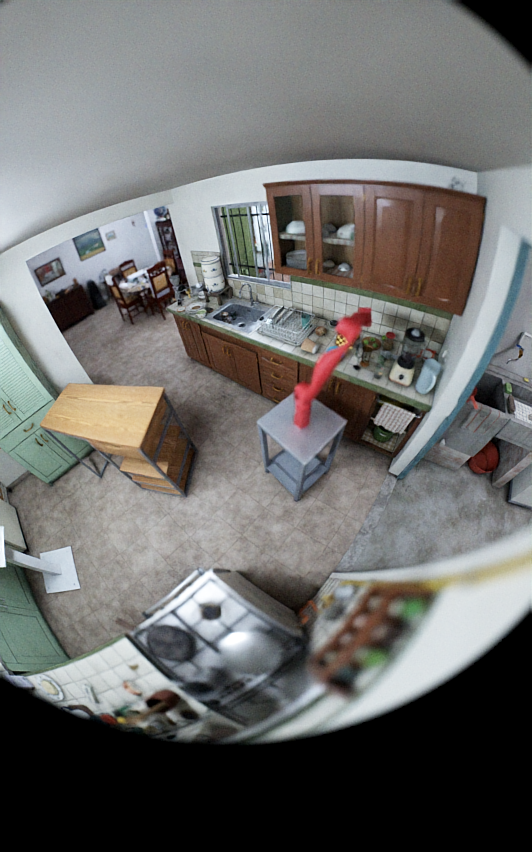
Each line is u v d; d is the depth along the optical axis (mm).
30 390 1652
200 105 243
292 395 1567
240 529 1528
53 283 5012
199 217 2506
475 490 1082
